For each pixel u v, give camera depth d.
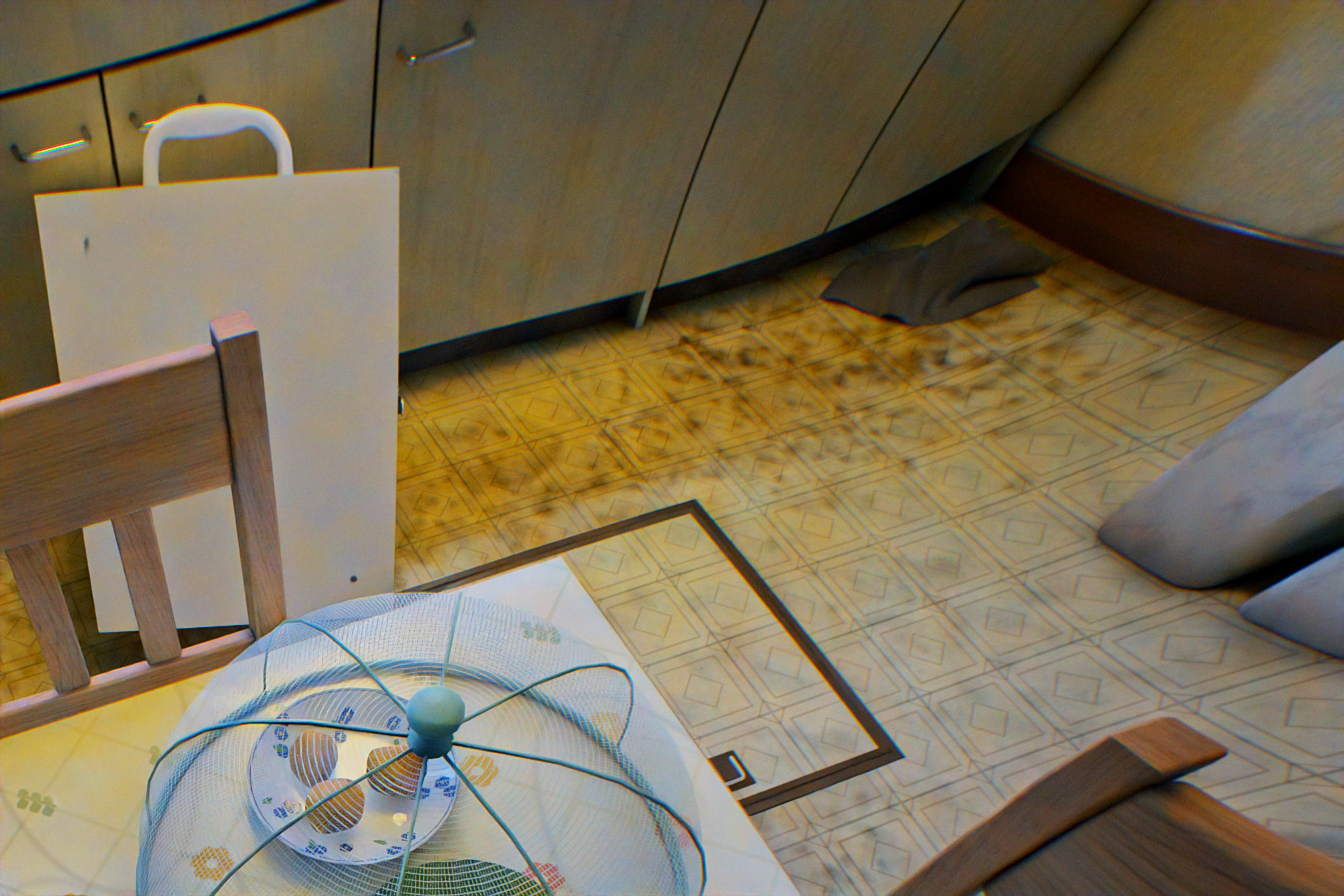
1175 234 1.795
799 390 1.806
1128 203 1.831
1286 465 1.433
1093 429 1.696
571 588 0.712
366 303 1.237
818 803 1.405
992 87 1.788
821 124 1.679
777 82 1.591
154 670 0.860
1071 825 0.496
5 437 0.658
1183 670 1.465
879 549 1.616
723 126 1.603
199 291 1.233
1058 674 1.479
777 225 1.798
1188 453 1.648
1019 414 1.731
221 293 1.234
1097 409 1.715
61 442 0.673
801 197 1.771
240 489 0.743
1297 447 1.425
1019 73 1.795
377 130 1.405
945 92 1.749
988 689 1.476
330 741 0.635
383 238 1.193
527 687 0.493
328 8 1.268
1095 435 1.690
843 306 1.906
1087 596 1.541
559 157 1.535
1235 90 1.762
